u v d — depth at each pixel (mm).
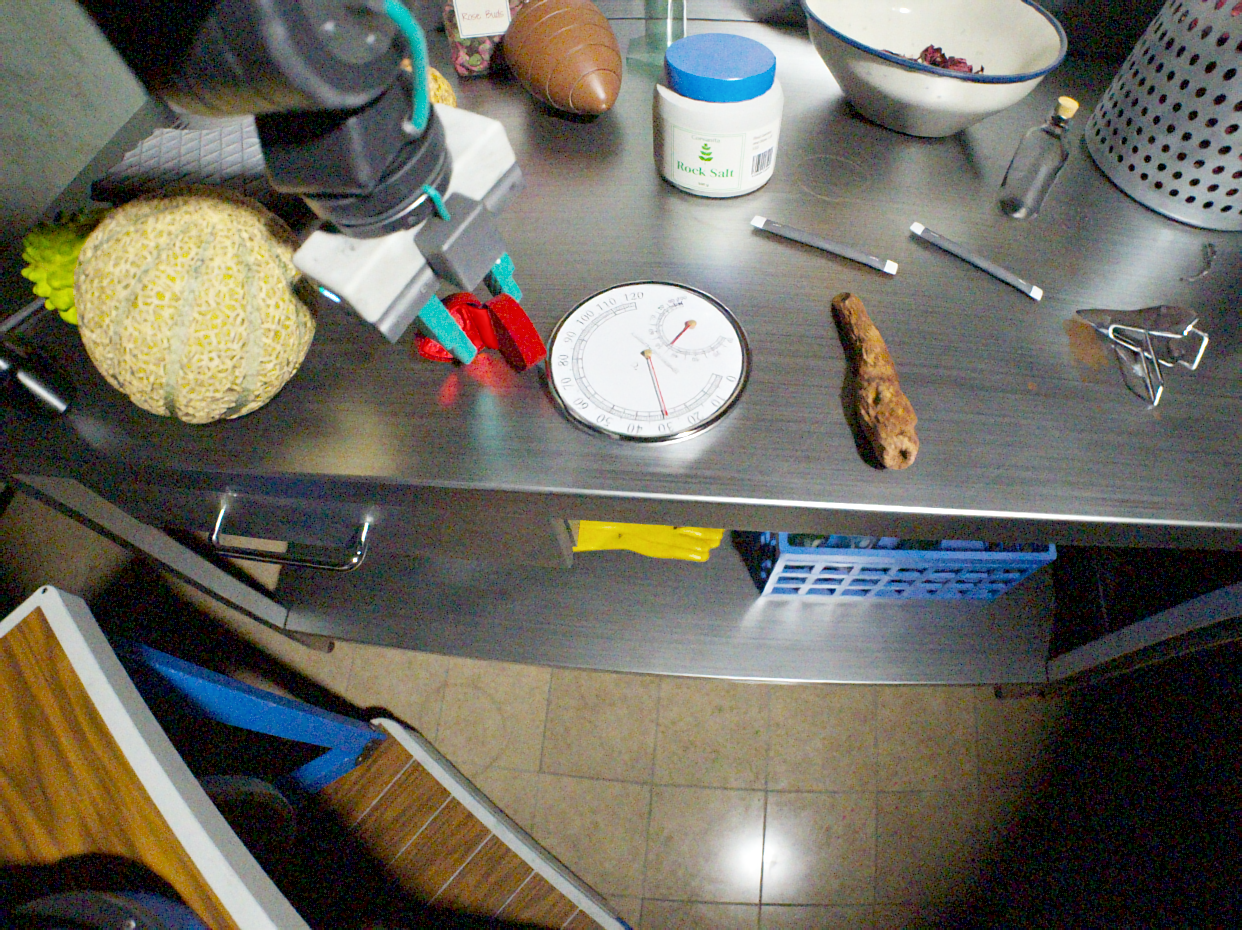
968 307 412
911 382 384
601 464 367
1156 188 452
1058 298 415
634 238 455
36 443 402
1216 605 573
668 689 1126
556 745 1087
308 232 487
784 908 931
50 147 843
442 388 399
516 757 1079
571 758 1075
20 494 1403
